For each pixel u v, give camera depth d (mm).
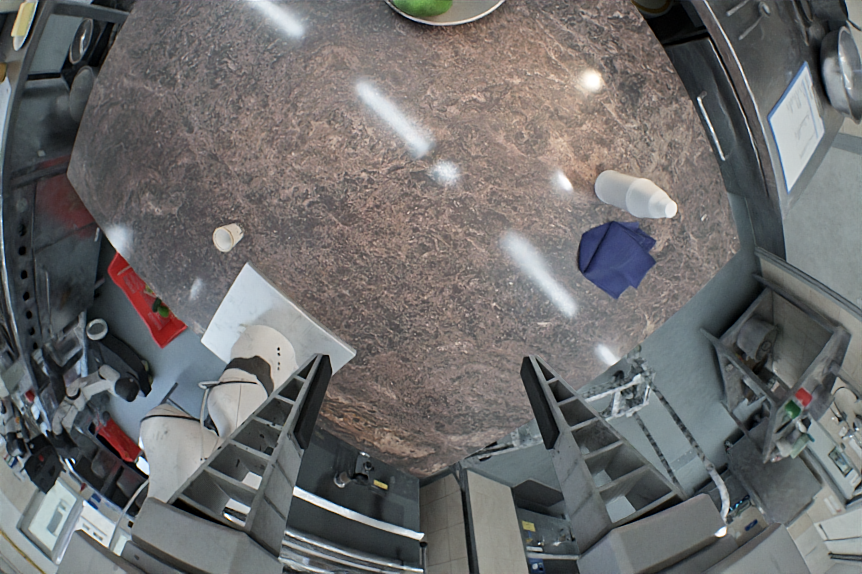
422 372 731
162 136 427
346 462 1555
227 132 456
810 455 1603
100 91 325
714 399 2261
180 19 320
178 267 559
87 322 1365
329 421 796
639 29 423
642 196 424
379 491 1332
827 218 752
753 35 307
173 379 1640
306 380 79
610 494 54
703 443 2701
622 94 486
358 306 640
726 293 1678
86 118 340
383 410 783
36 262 494
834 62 231
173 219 510
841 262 751
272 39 393
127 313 1376
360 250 588
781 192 463
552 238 608
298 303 626
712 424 2510
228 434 403
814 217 844
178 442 303
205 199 505
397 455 884
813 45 277
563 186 563
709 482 3682
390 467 1775
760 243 1445
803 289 1170
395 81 460
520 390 787
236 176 496
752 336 1474
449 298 649
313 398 76
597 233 609
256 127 462
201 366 1595
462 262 616
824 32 244
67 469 1263
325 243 575
